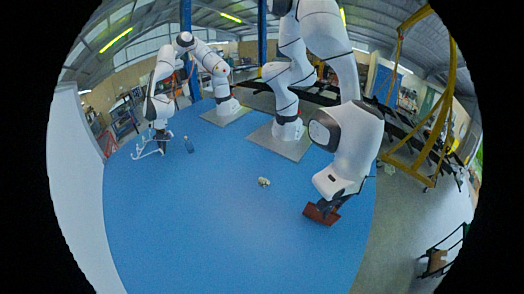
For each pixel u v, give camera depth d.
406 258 0.553
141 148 0.697
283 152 0.646
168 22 4.046
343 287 0.208
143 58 4.258
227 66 0.704
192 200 0.455
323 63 6.911
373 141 0.177
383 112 1.748
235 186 0.515
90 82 1.748
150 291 0.142
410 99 4.056
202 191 0.490
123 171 0.525
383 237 0.894
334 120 0.233
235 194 0.488
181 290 0.195
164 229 0.346
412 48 2.118
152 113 0.438
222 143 0.723
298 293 0.222
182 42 0.457
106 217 0.278
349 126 0.202
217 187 0.509
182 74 2.474
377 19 2.185
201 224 0.387
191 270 0.259
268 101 3.578
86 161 0.283
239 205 0.453
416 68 3.121
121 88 3.788
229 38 8.482
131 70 3.869
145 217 0.361
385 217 1.072
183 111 1.109
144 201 0.415
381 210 1.156
